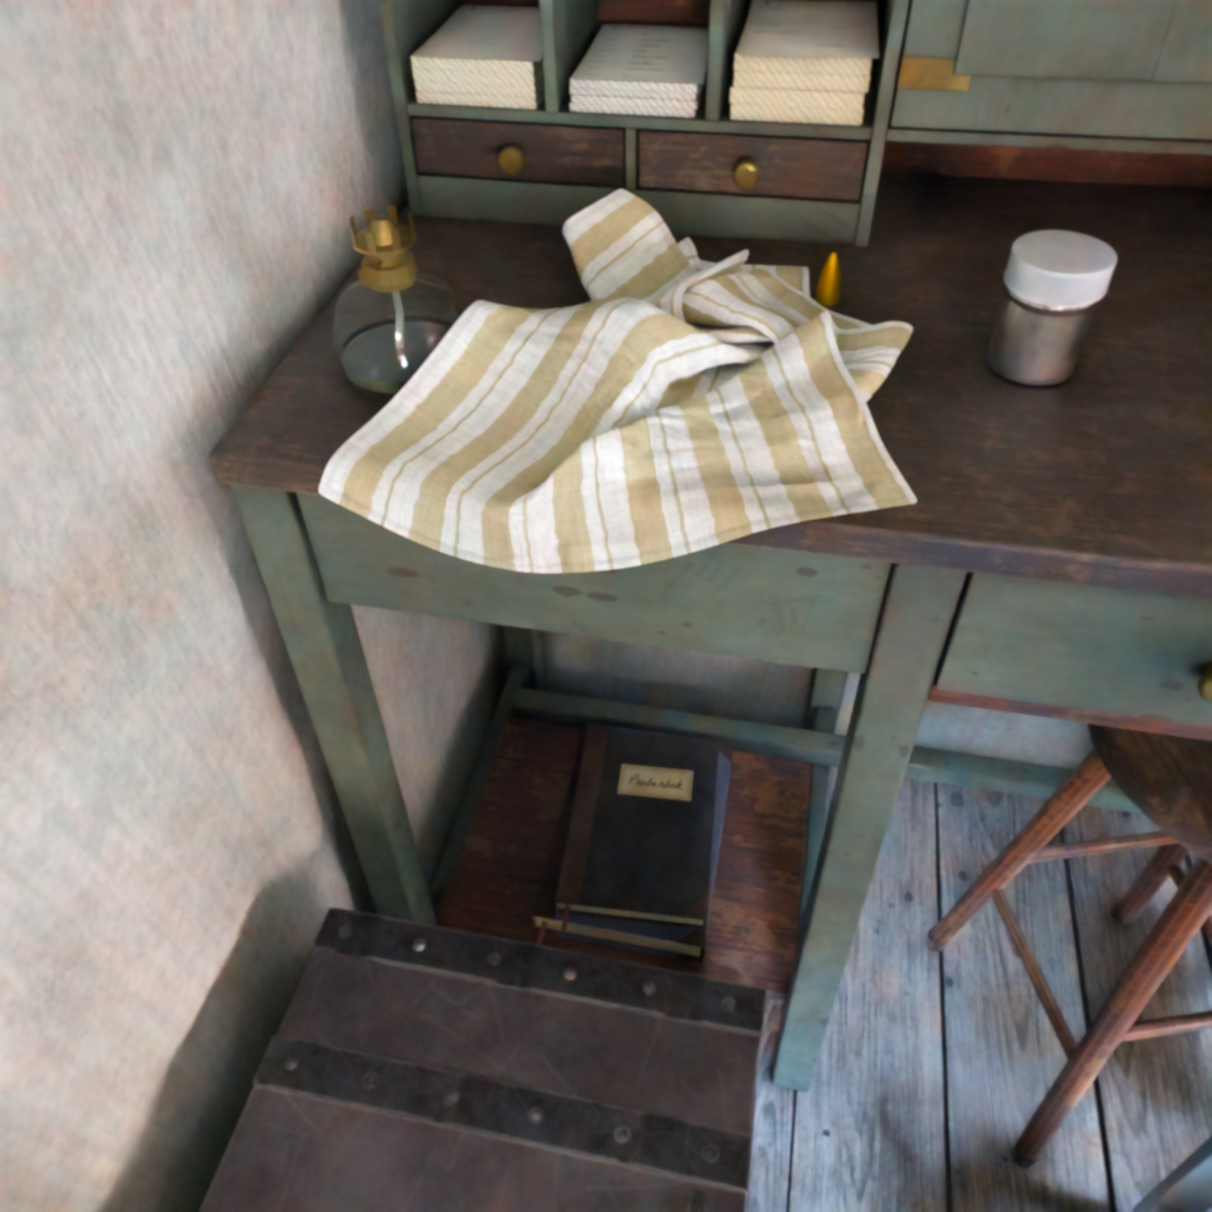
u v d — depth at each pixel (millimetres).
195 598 814
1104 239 957
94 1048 763
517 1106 828
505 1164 801
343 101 953
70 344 641
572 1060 856
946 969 1449
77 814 706
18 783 646
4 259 582
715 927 1327
